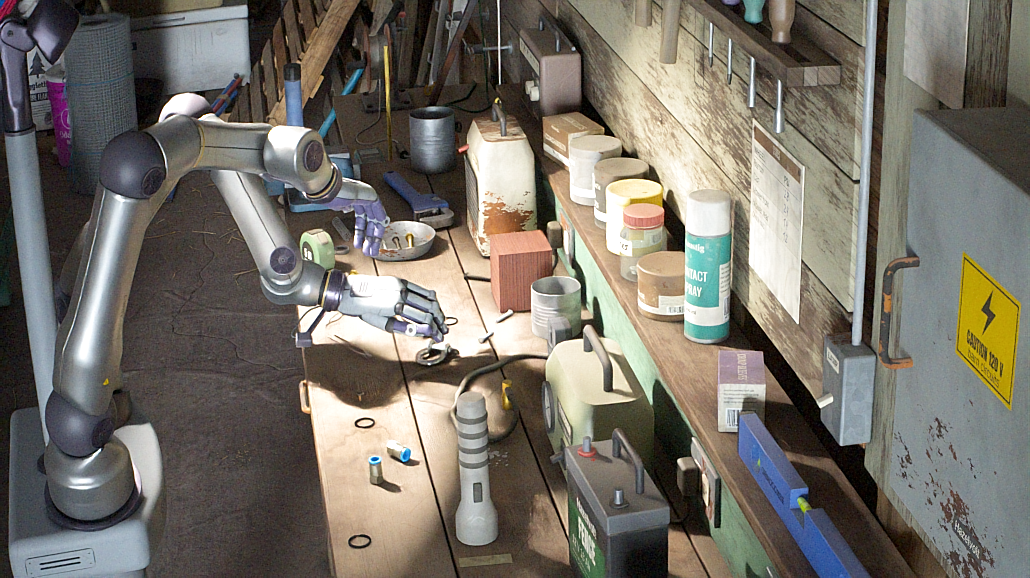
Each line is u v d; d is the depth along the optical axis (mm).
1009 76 1468
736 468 2072
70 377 2241
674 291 2443
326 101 7011
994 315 1292
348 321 2837
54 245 5796
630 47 2885
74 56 6065
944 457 1422
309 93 5952
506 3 4151
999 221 1264
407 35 5750
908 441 1501
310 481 4263
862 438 1914
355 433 2472
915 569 1993
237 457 4369
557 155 3103
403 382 2627
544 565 2155
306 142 2365
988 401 1321
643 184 2710
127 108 6245
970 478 1372
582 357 2379
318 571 3882
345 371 2662
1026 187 1238
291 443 4446
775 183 2165
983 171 1282
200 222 5972
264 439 4465
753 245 2290
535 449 2434
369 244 2624
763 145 2197
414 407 2550
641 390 2286
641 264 2469
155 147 2161
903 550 1976
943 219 1370
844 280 1957
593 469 2034
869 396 1893
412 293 2616
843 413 1894
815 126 1996
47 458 2354
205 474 4289
